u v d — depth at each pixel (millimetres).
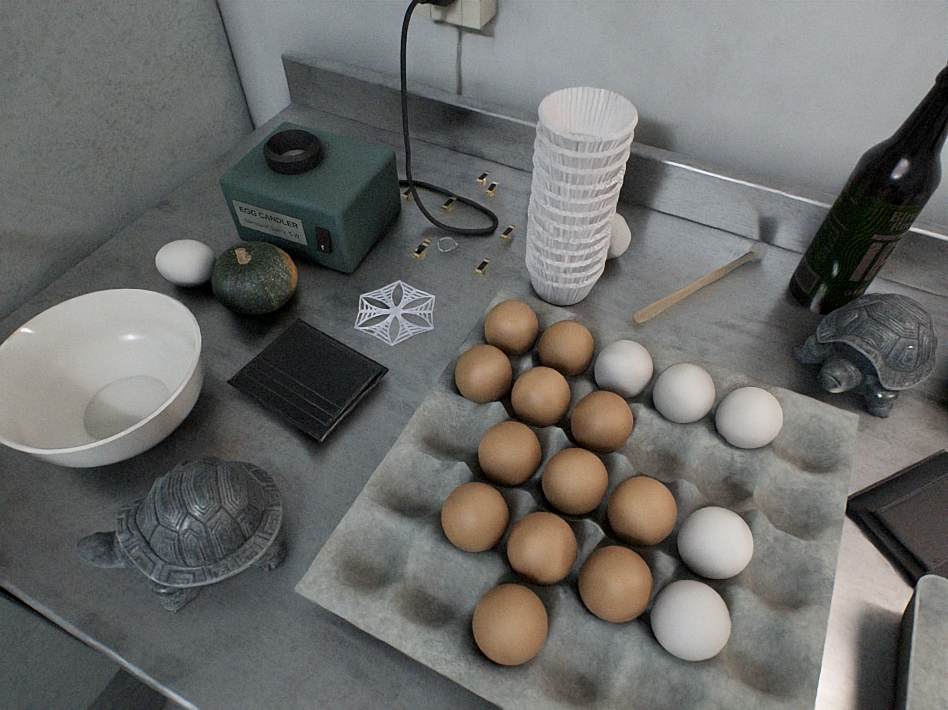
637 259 618
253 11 779
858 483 466
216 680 381
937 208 576
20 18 600
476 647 375
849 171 589
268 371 512
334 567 400
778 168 617
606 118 485
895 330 477
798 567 410
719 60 573
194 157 847
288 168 572
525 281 598
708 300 584
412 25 692
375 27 715
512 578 395
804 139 587
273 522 417
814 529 427
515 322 489
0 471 469
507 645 345
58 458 414
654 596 396
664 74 604
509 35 648
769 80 565
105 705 1007
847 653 392
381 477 441
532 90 680
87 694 959
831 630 401
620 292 590
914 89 520
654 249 627
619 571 363
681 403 452
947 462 468
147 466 472
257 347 546
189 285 572
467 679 358
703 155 643
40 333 482
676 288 593
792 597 406
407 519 419
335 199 555
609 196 481
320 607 408
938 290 586
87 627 400
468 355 468
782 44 541
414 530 413
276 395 500
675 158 622
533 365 496
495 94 704
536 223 519
